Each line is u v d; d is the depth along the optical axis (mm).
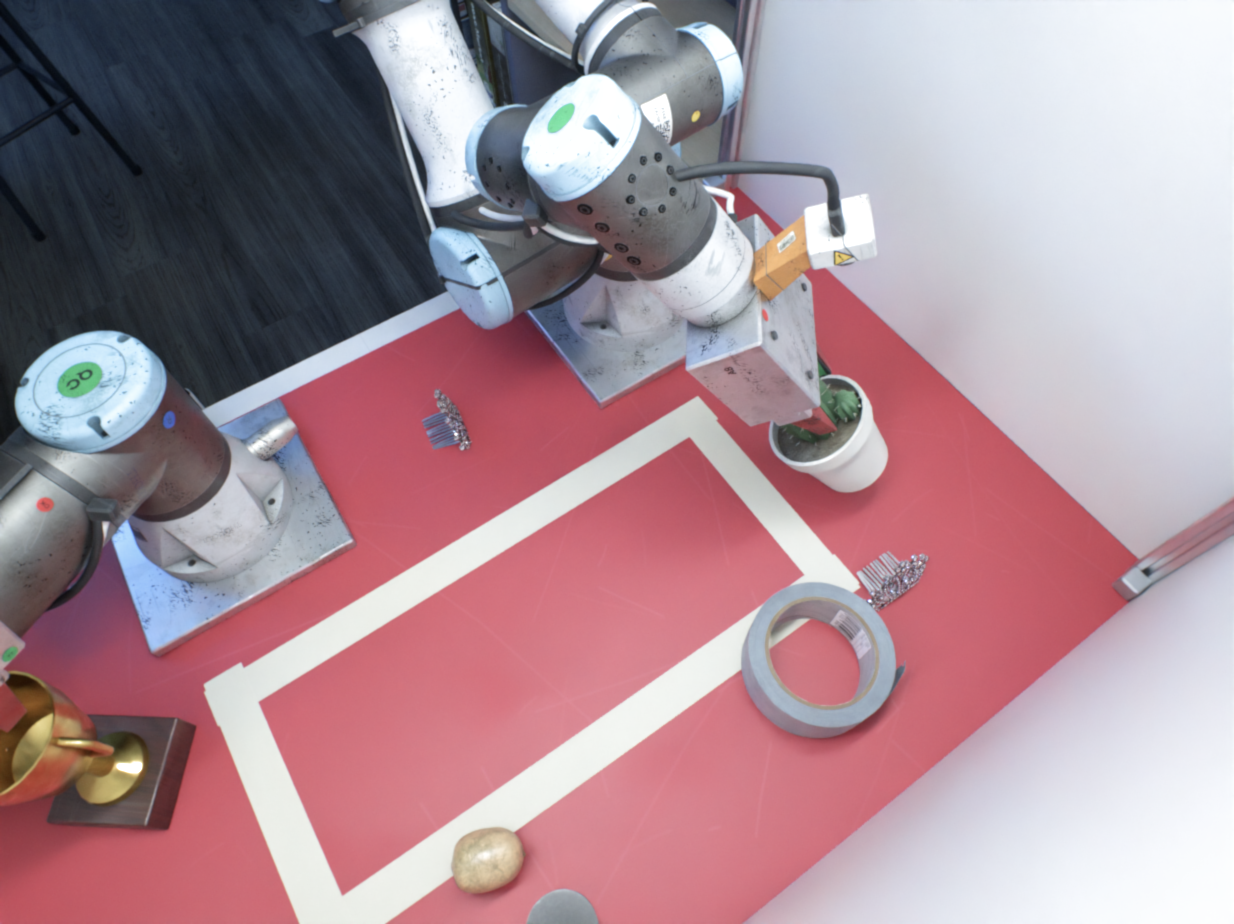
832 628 635
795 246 442
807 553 668
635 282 707
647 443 726
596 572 662
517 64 1651
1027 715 479
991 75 557
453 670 621
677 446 725
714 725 597
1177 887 147
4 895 541
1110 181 520
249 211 1932
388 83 542
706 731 595
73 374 504
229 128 2099
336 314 1756
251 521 630
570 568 664
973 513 686
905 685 610
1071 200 552
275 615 645
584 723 599
